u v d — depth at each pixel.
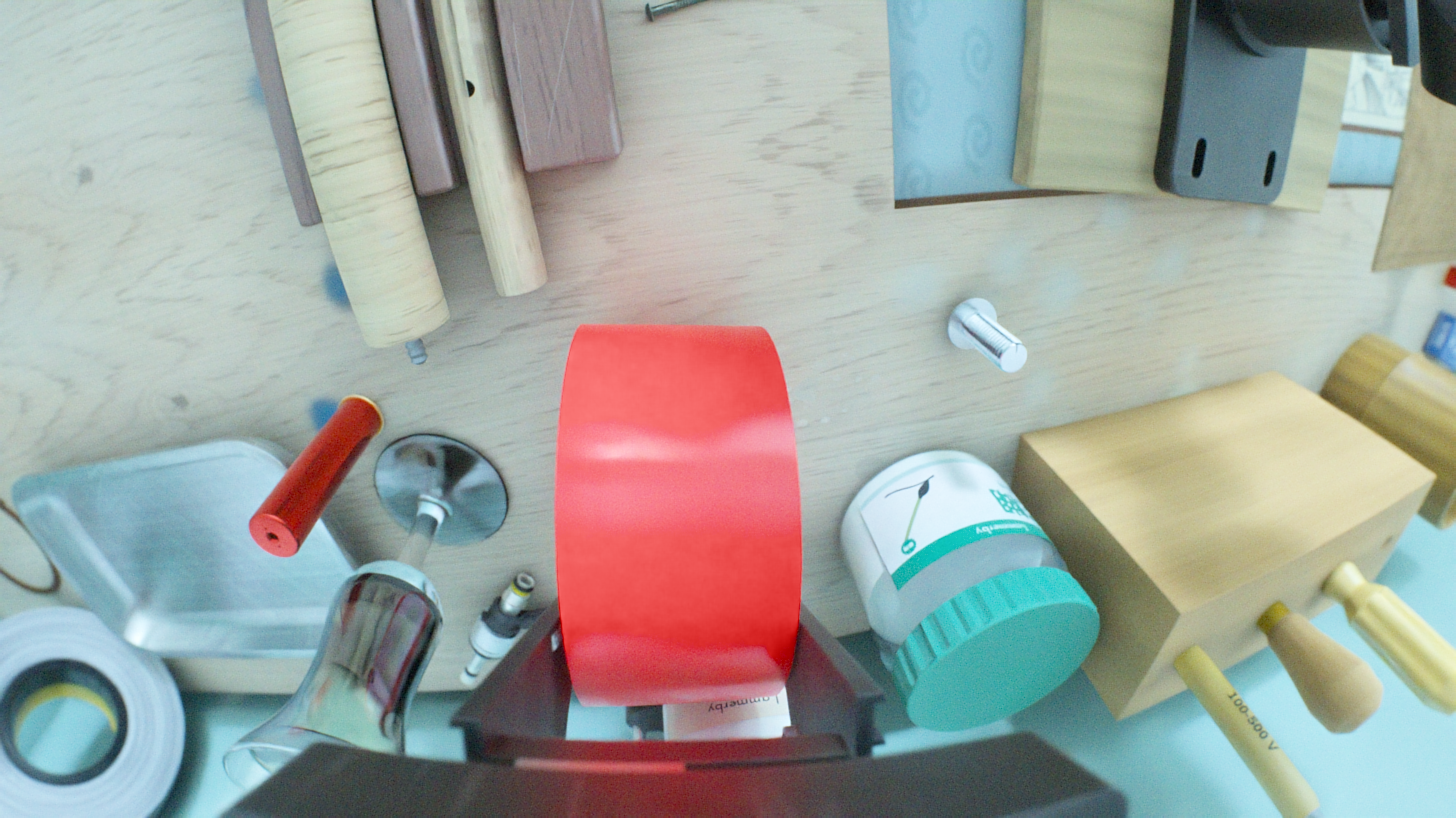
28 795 0.127
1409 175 0.219
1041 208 0.200
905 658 0.184
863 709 0.079
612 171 0.173
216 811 0.206
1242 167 0.178
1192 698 0.238
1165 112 0.173
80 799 0.148
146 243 0.148
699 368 0.134
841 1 0.158
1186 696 0.240
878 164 0.184
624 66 0.158
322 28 0.108
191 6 0.119
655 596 0.113
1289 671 0.155
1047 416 0.248
